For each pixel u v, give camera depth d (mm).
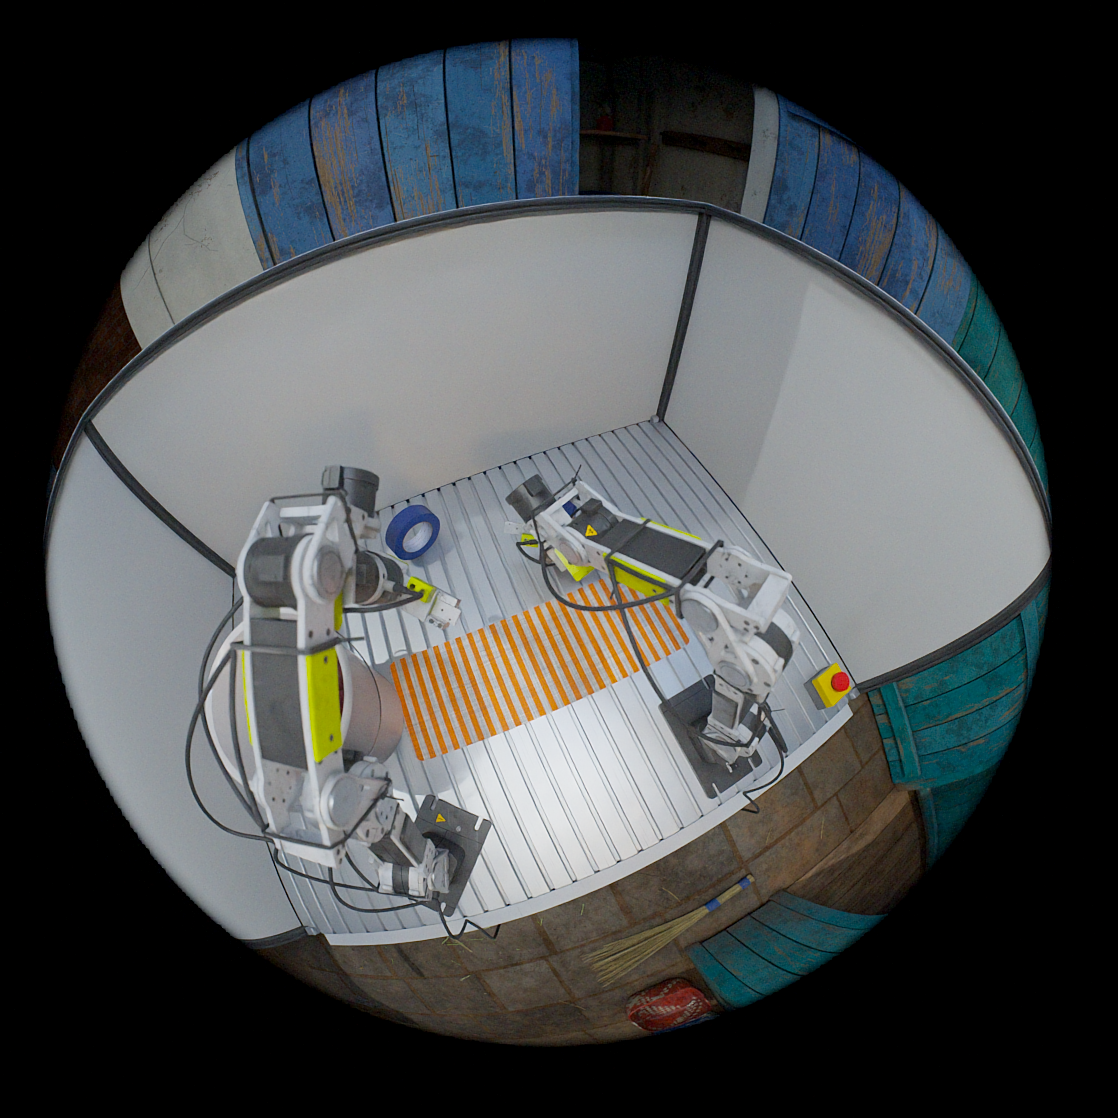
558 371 781
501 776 593
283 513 281
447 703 651
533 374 762
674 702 636
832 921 484
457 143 430
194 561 642
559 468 945
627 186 1425
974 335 491
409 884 345
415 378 653
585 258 576
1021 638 451
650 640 710
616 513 454
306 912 398
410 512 736
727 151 808
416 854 343
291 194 380
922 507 408
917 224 325
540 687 668
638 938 831
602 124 1061
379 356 582
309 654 224
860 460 502
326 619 257
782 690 640
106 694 263
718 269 606
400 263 465
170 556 558
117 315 800
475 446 864
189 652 534
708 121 766
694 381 845
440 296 542
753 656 309
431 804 547
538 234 509
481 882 479
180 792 336
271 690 222
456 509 884
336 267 423
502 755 604
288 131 245
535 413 858
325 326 491
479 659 696
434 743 611
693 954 730
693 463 954
